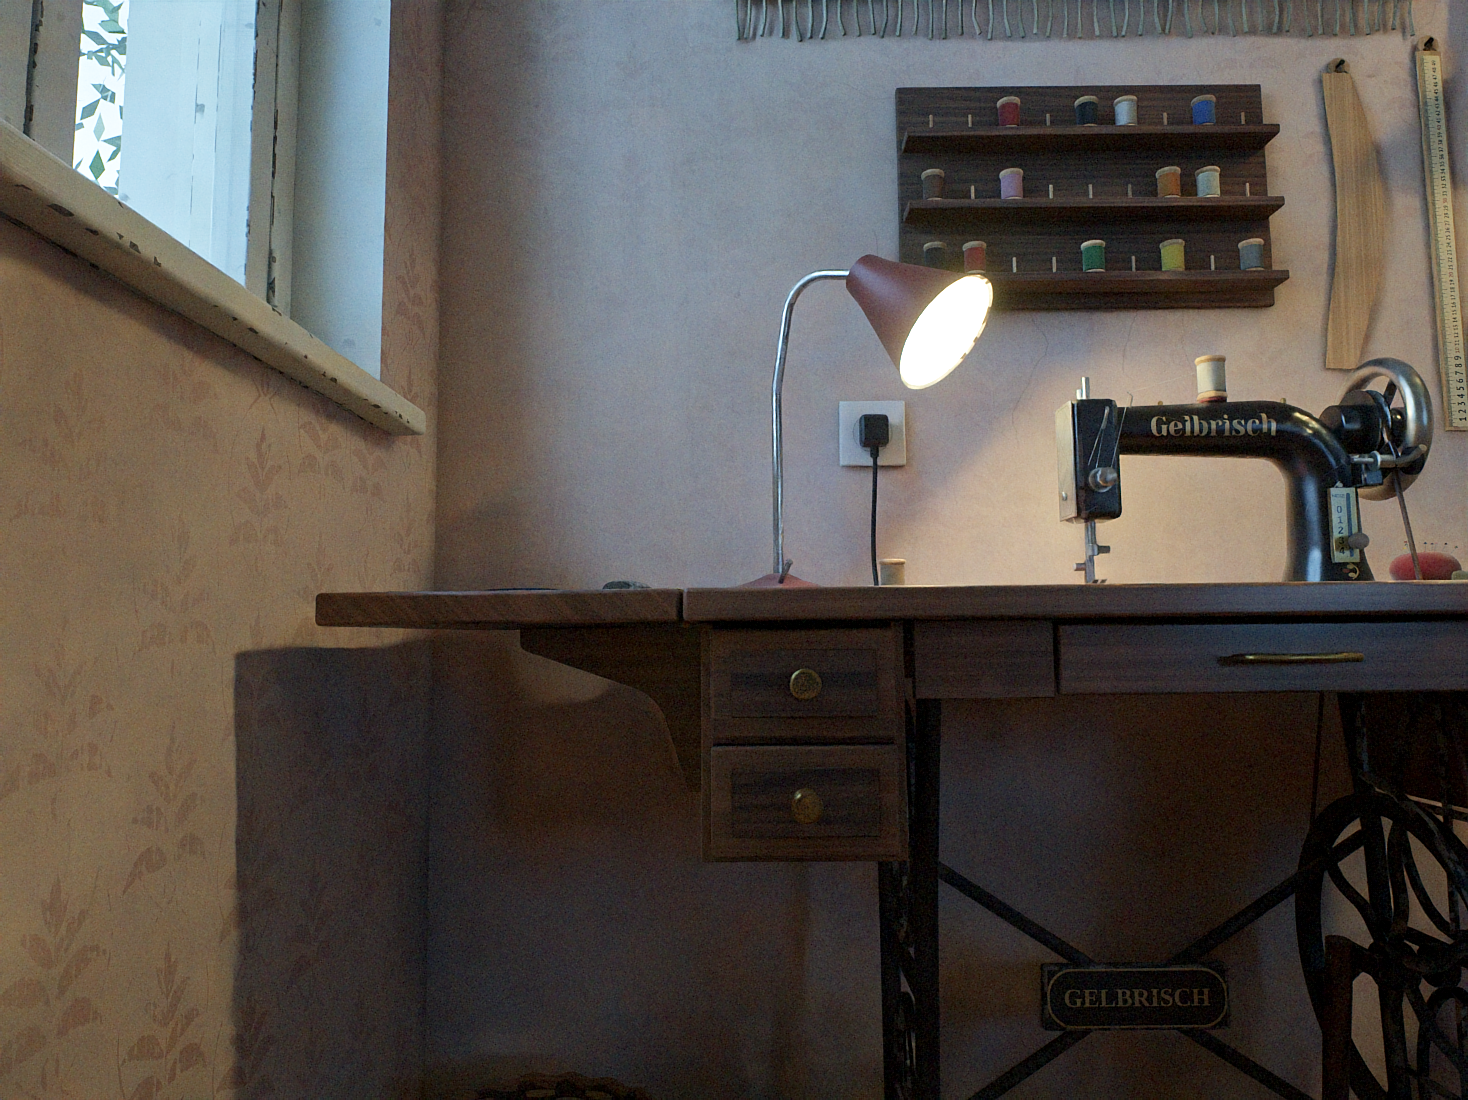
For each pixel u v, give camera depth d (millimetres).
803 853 752
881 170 1304
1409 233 1290
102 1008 606
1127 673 770
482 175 1308
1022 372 1278
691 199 1303
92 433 603
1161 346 1279
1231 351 1278
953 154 1289
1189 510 1259
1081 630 774
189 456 709
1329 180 1298
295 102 1101
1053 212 1250
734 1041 1204
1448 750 985
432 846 1229
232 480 768
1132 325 1282
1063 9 1323
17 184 494
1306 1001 1203
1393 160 1300
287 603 858
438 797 1234
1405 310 1281
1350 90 1302
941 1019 1204
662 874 1223
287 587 858
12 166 485
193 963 706
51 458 567
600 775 1235
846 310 1287
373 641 1054
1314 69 1312
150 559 661
